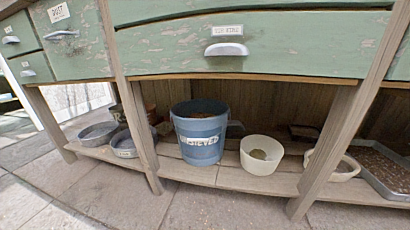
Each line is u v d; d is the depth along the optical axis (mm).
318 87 769
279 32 212
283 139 724
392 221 388
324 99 790
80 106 1595
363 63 195
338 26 184
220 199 560
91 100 1744
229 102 971
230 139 746
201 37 249
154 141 687
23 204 489
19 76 471
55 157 810
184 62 279
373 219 405
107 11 272
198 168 557
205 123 456
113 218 470
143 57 295
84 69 355
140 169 554
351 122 248
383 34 172
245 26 222
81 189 586
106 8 270
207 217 486
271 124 865
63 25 308
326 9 191
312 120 872
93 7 268
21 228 402
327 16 183
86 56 333
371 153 539
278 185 450
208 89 969
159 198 566
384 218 401
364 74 201
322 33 195
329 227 406
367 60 191
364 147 586
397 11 159
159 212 504
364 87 215
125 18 264
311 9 197
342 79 228
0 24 368
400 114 691
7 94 1853
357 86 224
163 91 1064
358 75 205
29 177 636
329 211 457
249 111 962
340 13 176
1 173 651
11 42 393
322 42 200
